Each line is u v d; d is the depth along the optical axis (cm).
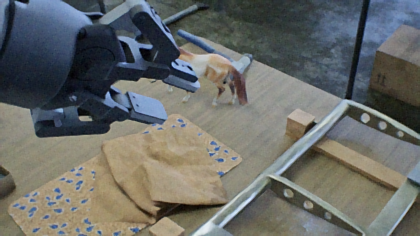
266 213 95.1
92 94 37.0
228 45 298.4
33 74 30.1
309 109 119.7
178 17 320.7
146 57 39.3
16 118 148.7
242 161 106.0
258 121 116.2
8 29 28.6
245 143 110.4
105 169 103.2
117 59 35.6
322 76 274.3
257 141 110.9
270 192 99.3
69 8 32.6
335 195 98.6
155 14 36.1
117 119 40.6
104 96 38.7
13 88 30.1
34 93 31.2
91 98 36.8
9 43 28.3
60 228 91.5
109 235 90.5
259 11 332.4
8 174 96.7
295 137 110.8
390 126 108.6
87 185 100.0
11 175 97.2
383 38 307.6
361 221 93.5
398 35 264.1
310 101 122.1
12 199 97.0
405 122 244.3
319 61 285.9
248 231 91.8
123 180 97.3
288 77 129.9
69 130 39.4
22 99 31.4
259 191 93.9
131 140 107.6
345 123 115.8
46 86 31.2
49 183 100.2
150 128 113.7
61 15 31.4
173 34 308.2
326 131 107.7
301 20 323.5
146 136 109.8
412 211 95.2
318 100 122.5
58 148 108.7
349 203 97.0
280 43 300.8
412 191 94.2
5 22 28.7
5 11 28.8
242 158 106.7
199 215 94.7
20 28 28.7
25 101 31.7
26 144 109.6
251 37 305.9
